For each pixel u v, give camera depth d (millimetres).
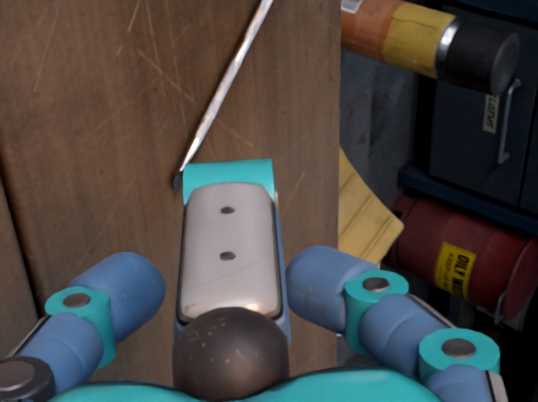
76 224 342
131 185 360
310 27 427
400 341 180
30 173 313
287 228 479
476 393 159
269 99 420
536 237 2583
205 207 144
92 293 200
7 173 307
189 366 116
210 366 115
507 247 2571
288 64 422
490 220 2642
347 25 961
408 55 931
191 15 353
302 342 545
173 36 349
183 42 355
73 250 346
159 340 417
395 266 2804
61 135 319
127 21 325
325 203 504
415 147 2710
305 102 447
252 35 383
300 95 441
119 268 206
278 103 427
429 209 2707
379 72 2356
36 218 323
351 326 196
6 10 280
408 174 2673
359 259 204
